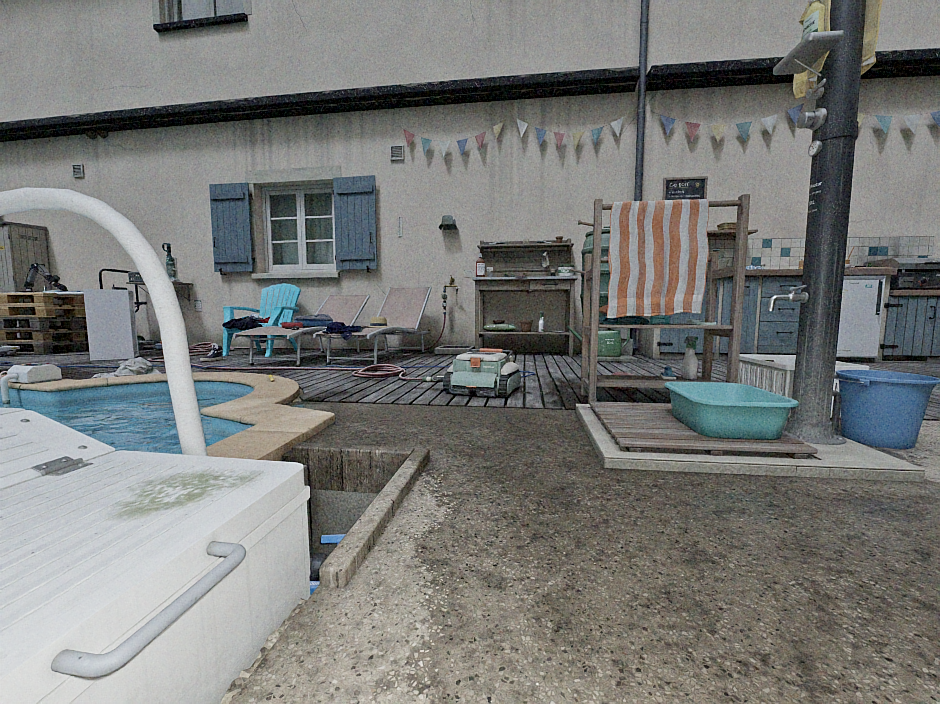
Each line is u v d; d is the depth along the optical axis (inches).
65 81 212.84
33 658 12.41
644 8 168.09
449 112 187.57
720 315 159.09
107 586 15.72
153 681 16.96
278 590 25.88
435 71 186.44
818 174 52.89
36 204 31.14
